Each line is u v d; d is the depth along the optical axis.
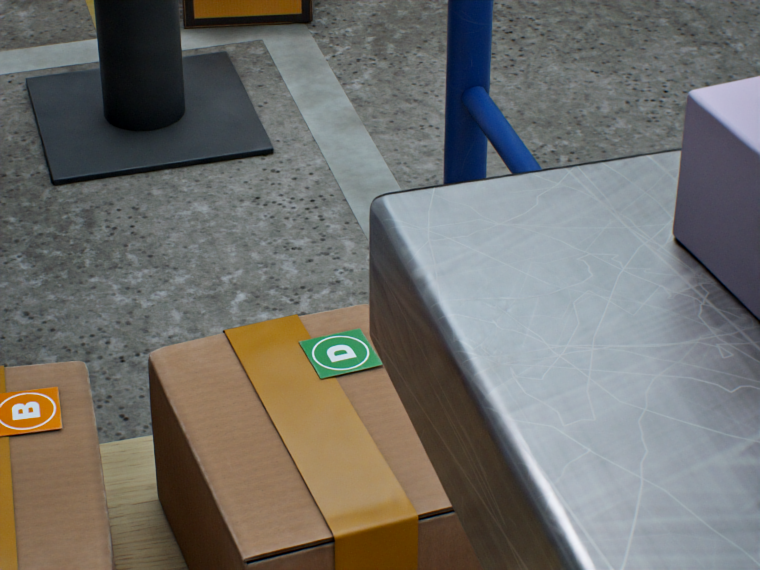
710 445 0.315
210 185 1.903
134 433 1.560
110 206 1.874
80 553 0.959
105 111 2.008
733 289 0.351
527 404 0.326
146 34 1.926
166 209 1.865
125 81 1.958
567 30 2.181
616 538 0.296
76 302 1.729
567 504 0.304
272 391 1.069
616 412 0.324
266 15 2.208
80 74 2.105
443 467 0.361
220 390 1.073
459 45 1.093
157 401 1.104
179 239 1.817
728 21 2.189
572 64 2.107
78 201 1.884
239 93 2.055
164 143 1.964
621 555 0.293
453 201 0.385
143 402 1.596
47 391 1.073
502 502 0.324
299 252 1.791
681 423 0.321
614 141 1.955
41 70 2.134
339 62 2.129
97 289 1.747
